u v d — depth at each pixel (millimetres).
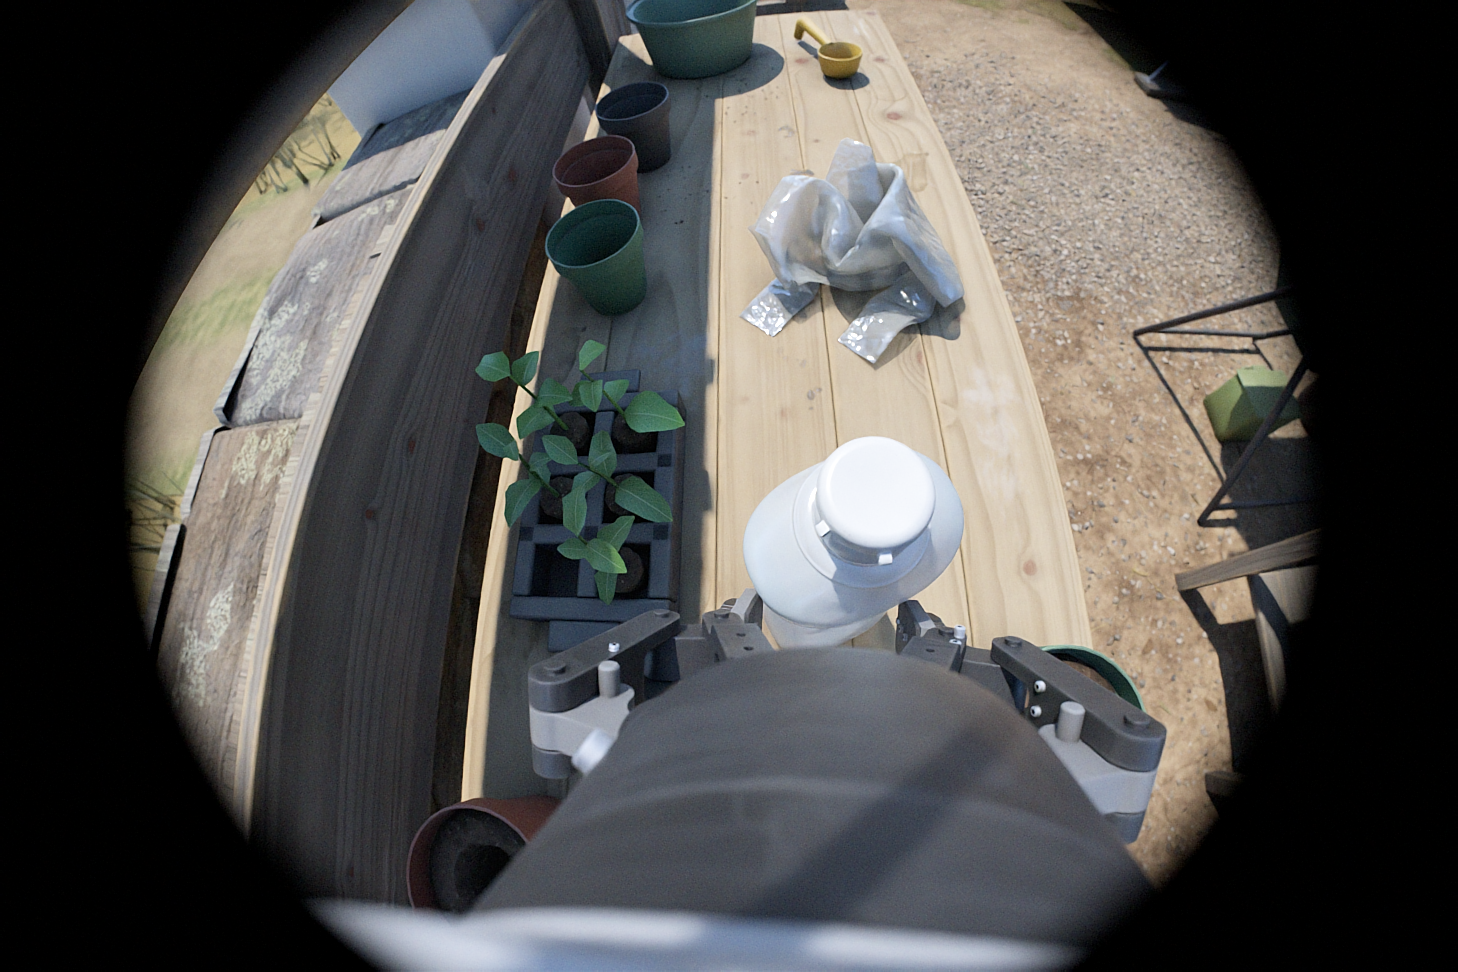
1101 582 1098
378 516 353
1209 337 1307
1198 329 1247
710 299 497
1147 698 972
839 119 599
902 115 590
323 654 285
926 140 563
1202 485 1139
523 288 819
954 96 1932
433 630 408
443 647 420
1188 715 935
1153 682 983
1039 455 388
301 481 288
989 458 394
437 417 432
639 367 476
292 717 251
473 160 471
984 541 369
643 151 564
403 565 378
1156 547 1104
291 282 505
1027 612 343
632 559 351
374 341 350
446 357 446
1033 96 1895
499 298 542
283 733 242
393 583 364
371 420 348
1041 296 1444
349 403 325
